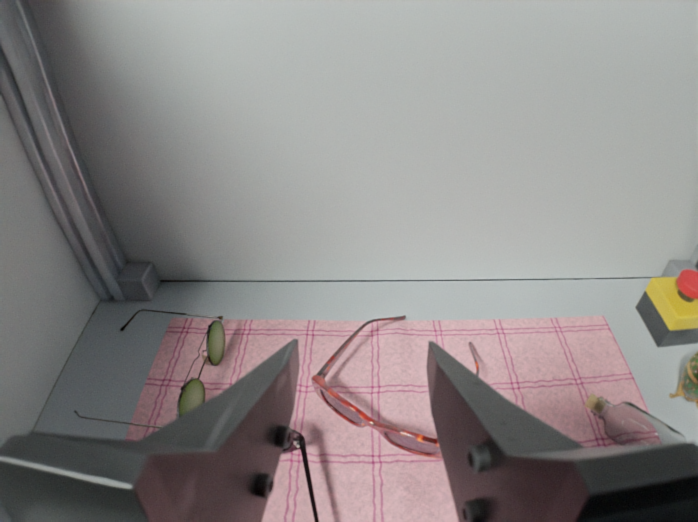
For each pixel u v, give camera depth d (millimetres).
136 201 434
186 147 392
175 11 303
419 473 326
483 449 76
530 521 57
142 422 357
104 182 416
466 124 377
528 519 58
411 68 343
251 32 320
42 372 368
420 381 396
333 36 324
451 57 335
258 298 492
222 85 351
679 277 399
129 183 418
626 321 452
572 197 429
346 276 509
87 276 458
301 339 439
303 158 403
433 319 464
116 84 343
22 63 285
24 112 320
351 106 367
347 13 311
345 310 476
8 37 268
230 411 81
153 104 360
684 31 298
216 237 469
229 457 73
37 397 356
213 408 82
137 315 469
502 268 500
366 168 410
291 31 321
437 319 464
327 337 441
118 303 484
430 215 448
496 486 71
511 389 386
